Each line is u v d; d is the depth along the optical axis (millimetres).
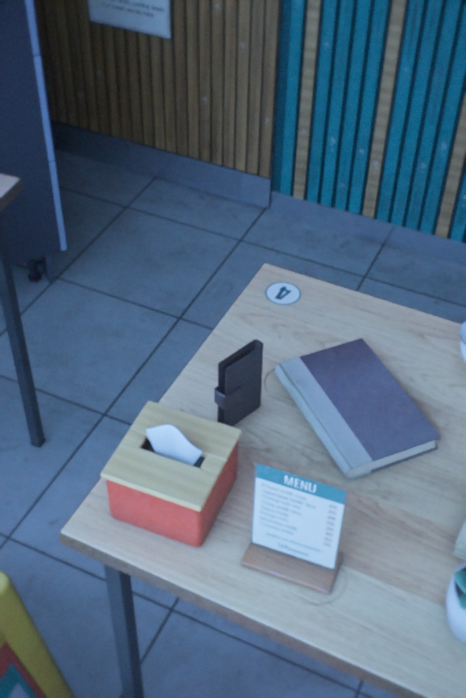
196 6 2492
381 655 981
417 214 2608
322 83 2473
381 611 1020
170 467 1053
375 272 2628
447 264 2661
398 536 1094
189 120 2747
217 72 2596
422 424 1194
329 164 2629
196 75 2634
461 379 1293
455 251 2641
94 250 2681
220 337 1349
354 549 1080
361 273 2623
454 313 2501
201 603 1040
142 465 1054
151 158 2909
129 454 1066
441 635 1000
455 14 2201
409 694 959
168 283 2575
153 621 1798
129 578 1203
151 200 2878
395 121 2451
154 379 2293
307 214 2790
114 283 2570
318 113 2538
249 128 2670
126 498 1062
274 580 1047
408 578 1052
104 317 2463
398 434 1180
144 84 2735
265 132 2655
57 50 2797
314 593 1035
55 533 1947
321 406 1215
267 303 1408
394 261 2667
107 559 1077
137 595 1842
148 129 2838
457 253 2643
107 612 1811
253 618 1012
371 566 1063
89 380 2286
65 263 2633
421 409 1249
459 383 1287
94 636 1773
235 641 1770
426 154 2474
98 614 1808
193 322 2457
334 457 1164
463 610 950
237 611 1018
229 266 2636
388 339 1352
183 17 2530
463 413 1245
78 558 1902
